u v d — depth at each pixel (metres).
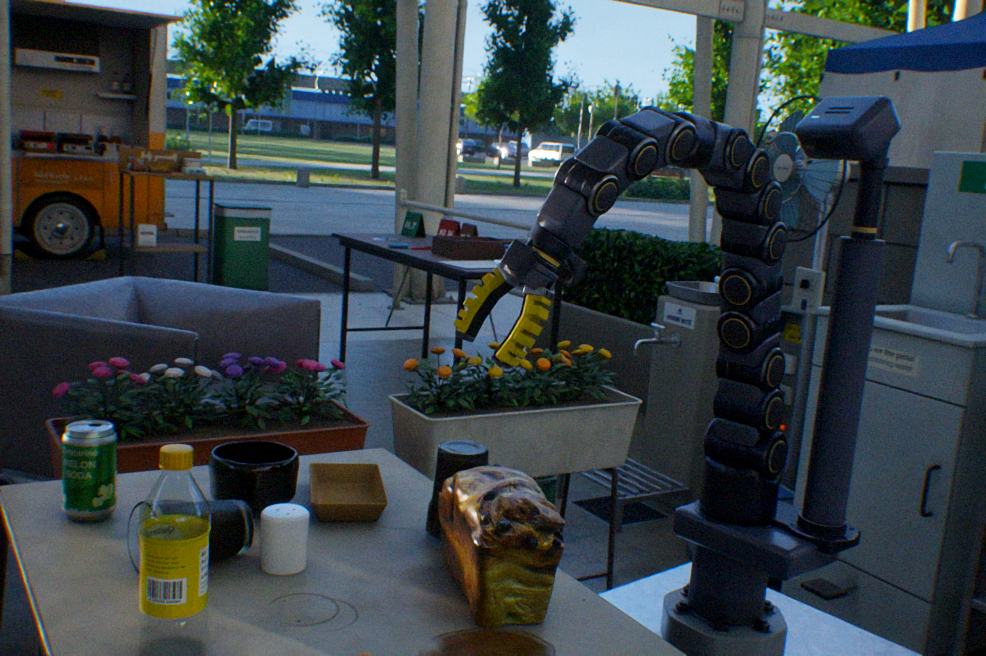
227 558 1.211
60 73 8.791
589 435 2.579
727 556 1.261
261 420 2.223
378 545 1.284
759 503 1.264
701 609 1.307
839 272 1.201
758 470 1.259
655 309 4.910
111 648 0.984
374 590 1.155
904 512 2.488
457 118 7.656
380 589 1.159
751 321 1.209
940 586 2.436
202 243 10.508
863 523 2.594
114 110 9.078
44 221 8.412
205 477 1.484
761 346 1.221
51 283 7.306
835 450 1.223
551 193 0.958
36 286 7.150
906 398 2.474
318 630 1.052
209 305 3.027
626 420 2.631
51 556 1.179
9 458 2.593
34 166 8.217
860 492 2.599
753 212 1.143
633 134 0.958
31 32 8.318
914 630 2.474
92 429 1.280
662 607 1.439
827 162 2.784
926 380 2.425
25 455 2.576
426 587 1.173
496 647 1.043
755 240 1.168
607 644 1.069
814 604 2.741
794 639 1.371
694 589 1.319
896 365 2.495
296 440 2.147
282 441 2.131
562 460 2.556
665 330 3.545
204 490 1.431
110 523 1.289
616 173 0.948
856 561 2.617
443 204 7.685
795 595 2.797
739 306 1.212
